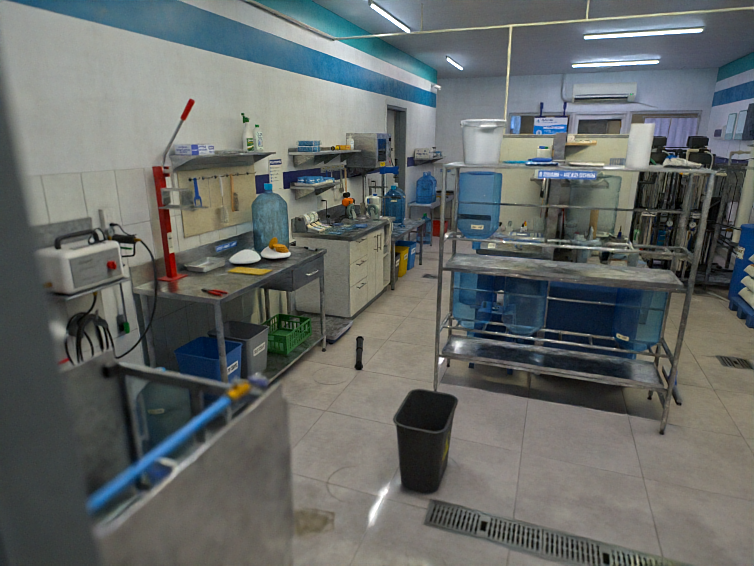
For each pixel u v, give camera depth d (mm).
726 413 3038
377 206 5105
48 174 2218
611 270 2983
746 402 3166
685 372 3572
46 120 2183
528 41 6048
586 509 2248
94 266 2242
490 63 7811
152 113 2742
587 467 2536
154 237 2849
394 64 6476
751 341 4123
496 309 3511
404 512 2227
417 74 7512
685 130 8591
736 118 6853
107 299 2585
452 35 5704
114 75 2487
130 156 2631
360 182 5768
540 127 9359
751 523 2168
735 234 5324
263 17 3633
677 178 5384
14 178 508
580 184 3125
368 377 3487
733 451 2668
